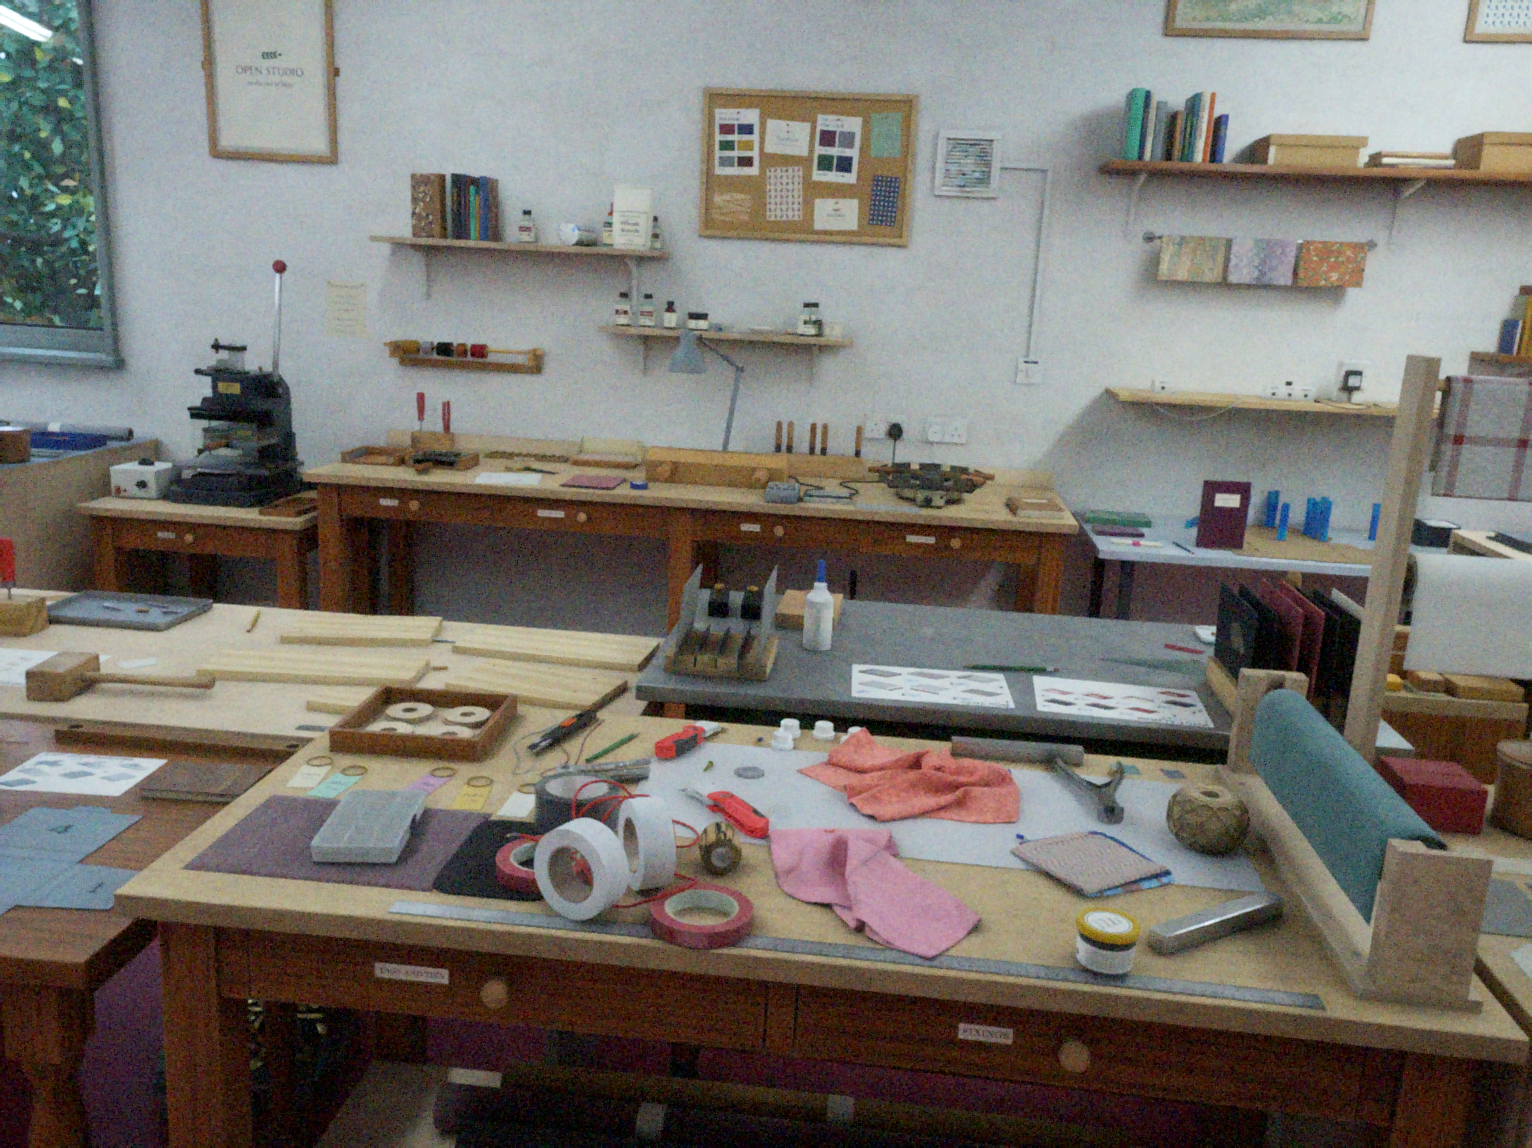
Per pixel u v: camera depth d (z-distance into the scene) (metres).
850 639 2.440
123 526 4.137
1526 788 1.742
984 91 4.175
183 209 4.555
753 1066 2.556
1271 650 2.061
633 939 1.368
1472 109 4.035
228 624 2.751
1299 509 4.364
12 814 1.802
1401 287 4.172
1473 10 3.958
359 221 4.495
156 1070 2.464
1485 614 1.809
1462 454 1.787
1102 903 1.503
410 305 4.543
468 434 4.598
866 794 1.730
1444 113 4.046
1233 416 4.315
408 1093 2.052
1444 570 1.812
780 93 4.228
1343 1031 1.295
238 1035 1.527
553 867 1.415
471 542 4.717
